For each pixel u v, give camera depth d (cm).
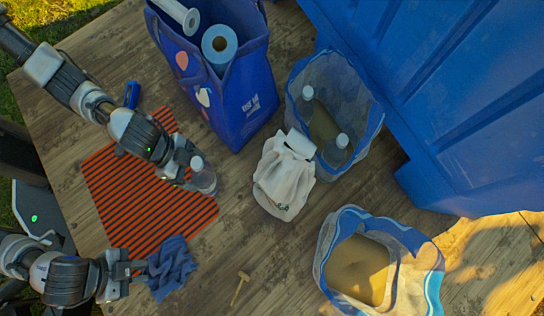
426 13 48.5
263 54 70.2
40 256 58.1
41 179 109.1
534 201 56.6
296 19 101.9
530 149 44.3
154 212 82.5
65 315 84.0
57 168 84.8
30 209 112.2
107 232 80.6
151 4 72.7
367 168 88.7
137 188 84.1
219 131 78.6
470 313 79.1
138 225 81.4
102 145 87.1
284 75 95.9
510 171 49.3
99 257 62.0
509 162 48.6
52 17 165.3
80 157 85.9
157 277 76.3
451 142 58.9
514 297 80.6
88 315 95.1
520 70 40.0
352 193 86.4
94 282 58.5
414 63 56.3
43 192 114.1
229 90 67.9
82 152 86.3
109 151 86.6
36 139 86.8
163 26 65.7
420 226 84.7
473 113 50.1
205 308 76.7
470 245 83.9
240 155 88.1
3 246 63.6
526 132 43.5
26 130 99.9
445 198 69.7
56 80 68.9
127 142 57.6
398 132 73.1
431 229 84.6
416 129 65.4
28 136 100.1
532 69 38.6
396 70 61.7
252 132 85.5
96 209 82.2
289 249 81.5
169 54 70.4
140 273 78.2
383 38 60.4
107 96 69.0
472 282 81.2
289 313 77.2
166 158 63.3
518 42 38.5
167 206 83.1
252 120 81.8
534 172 45.6
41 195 113.8
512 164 48.3
